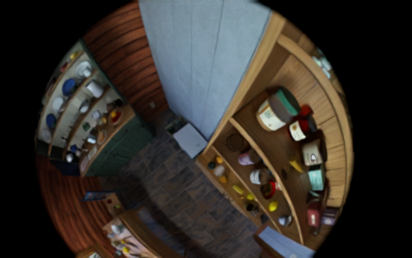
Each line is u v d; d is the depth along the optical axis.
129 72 0.734
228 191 0.762
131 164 1.601
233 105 0.192
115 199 1.020
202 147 1.342
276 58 0.072
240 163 0.492
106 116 0.876
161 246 0.806
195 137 1.375
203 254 1.156
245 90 0.137
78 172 0.807
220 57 0.327
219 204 1.462
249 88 0.130
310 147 0.163
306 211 0.149
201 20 0.156
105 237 0.632
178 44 0.398
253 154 0.397
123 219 0.735
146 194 1.479
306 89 0.115
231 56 0.282
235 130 0.541
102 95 0.556
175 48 0.452
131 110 0.883
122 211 0.982
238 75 0.347
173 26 0.249
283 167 0.203
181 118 1.617
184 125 1.542
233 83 0.412
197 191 1.518
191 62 0.498
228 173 0.801
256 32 0.099
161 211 1.413
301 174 0.195
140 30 0.315
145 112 1.555
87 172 0.753
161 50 0.556
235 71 0.341
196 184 1.547
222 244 1.228
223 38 0.214
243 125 0.230
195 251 1.183
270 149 0.215
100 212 0.969
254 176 0.435
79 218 0.415
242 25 0.102
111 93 0.749
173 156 1.654
